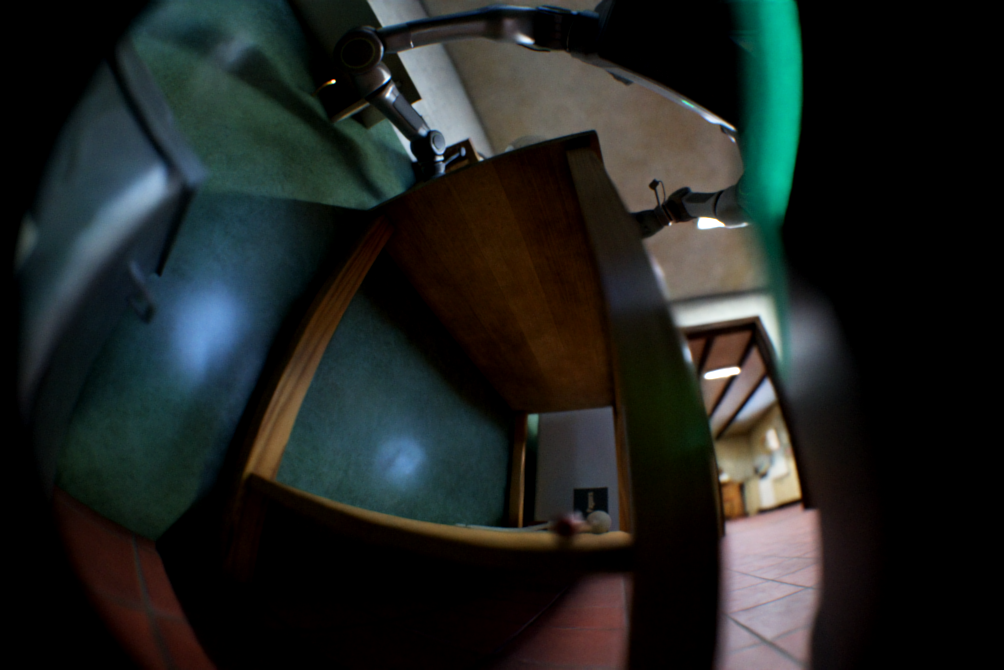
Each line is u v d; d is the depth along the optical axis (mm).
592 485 1164
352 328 563
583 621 317
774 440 4322
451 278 757
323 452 439
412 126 559
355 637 177
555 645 230
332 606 239
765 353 2183
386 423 614
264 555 265
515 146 1806
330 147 505
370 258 546
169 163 78
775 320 95
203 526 195
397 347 698
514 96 1499
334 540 399
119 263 68
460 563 142
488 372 1139
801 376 77
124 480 108
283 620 148
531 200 560
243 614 117
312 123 444
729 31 214
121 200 51
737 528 1830
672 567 98
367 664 131
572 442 1323
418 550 154
